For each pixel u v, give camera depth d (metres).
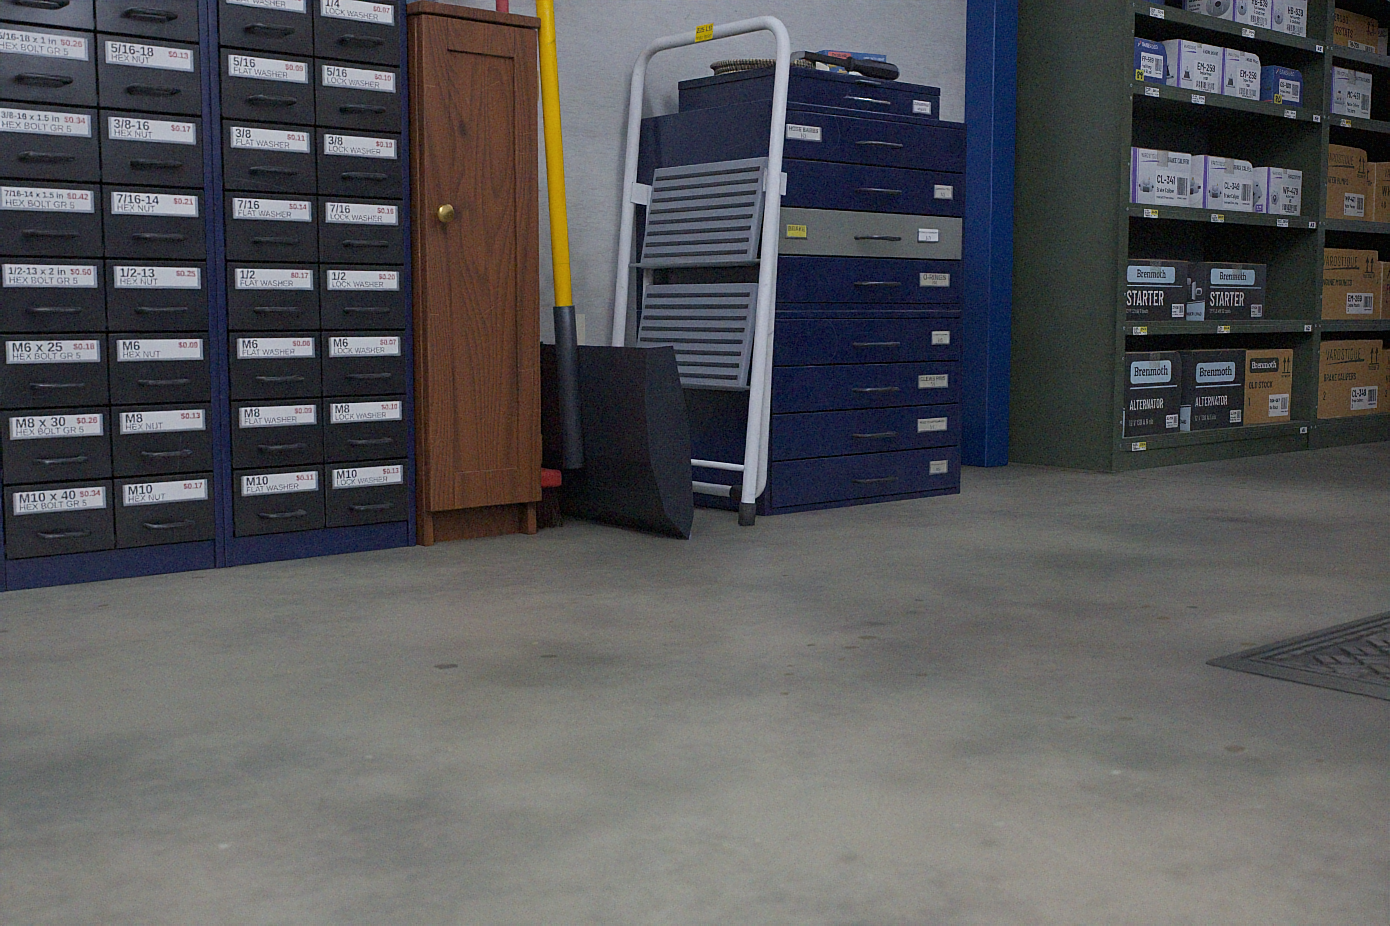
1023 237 3.784
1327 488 3.302
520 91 2.503
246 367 2.269
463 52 2.437
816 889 1.016
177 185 2.181
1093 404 3.657
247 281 2.258
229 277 2.241
